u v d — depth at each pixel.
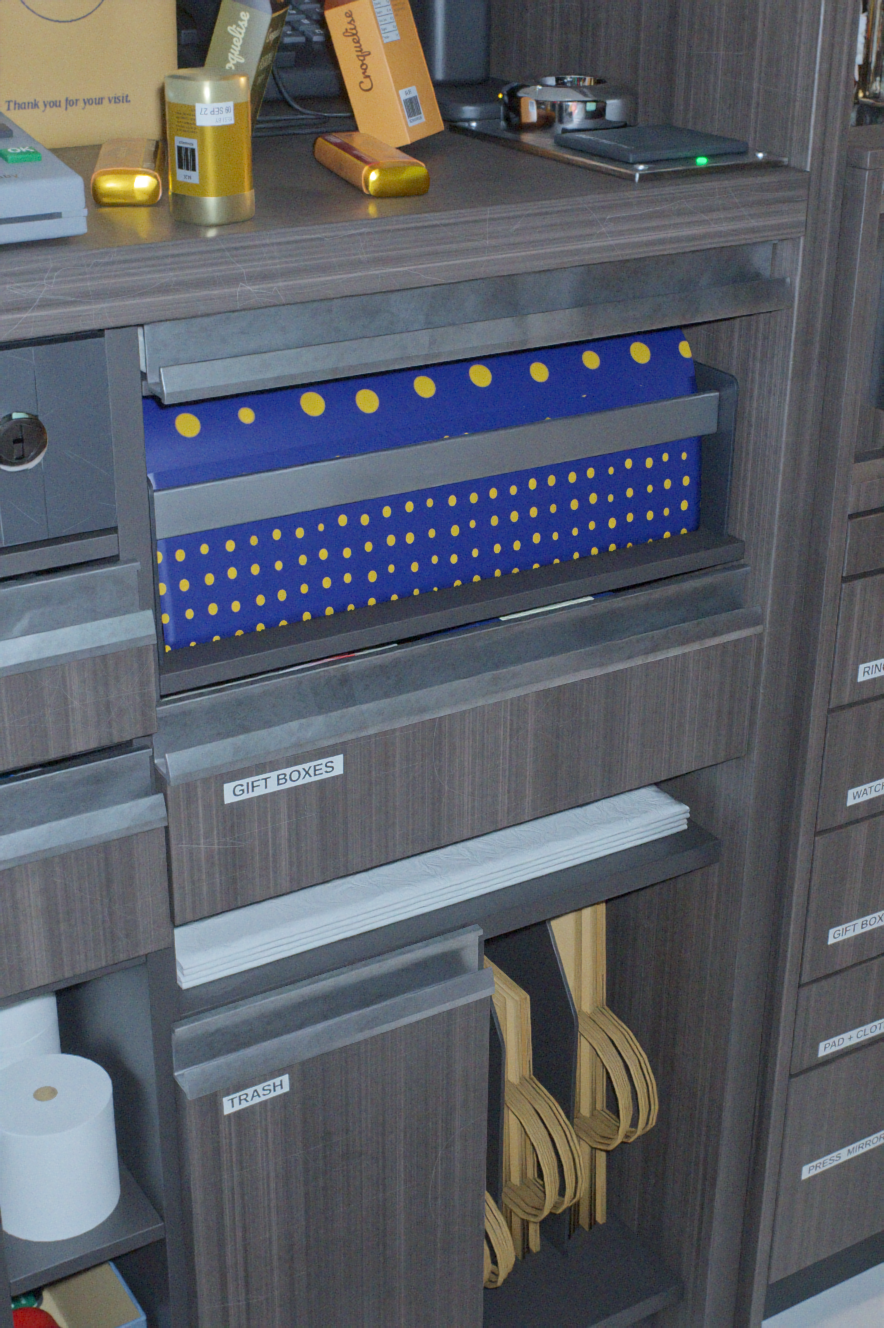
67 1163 1.107
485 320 1.000
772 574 1.176
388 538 1.083
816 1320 1.541
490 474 1.097
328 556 1.065
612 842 1.261
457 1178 1.237
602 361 1.145
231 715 1.027
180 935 1.134
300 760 1.043
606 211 1.002
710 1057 1.351
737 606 1.202
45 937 0.996
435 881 1.194
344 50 1.078
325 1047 1.125
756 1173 1.388
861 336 1.120
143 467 0.948
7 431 0.884
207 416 1.020
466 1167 1.238
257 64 1.065
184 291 0.891
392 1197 1.211
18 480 0.899
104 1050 1.178
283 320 0.955
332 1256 1.202
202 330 0.933
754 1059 1.347
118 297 0.874
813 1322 1.539
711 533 1.203
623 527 1.171
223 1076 1.092
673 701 1.180
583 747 1.154
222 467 1.022
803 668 1.218
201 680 1.013
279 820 1.050
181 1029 1.082
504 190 1.003
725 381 1.162
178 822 1.015
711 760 1.219
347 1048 1.142
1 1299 1.097
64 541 0.943
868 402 1.172
